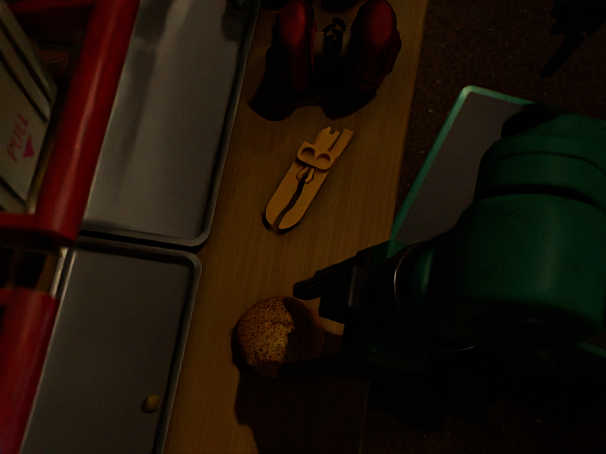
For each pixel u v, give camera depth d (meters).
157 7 0.813
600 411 1.381
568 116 0.402
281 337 0.631
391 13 0.661
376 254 0.501
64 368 0.700
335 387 0.643
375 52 0.657
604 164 0.398
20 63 0.360
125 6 0.332
